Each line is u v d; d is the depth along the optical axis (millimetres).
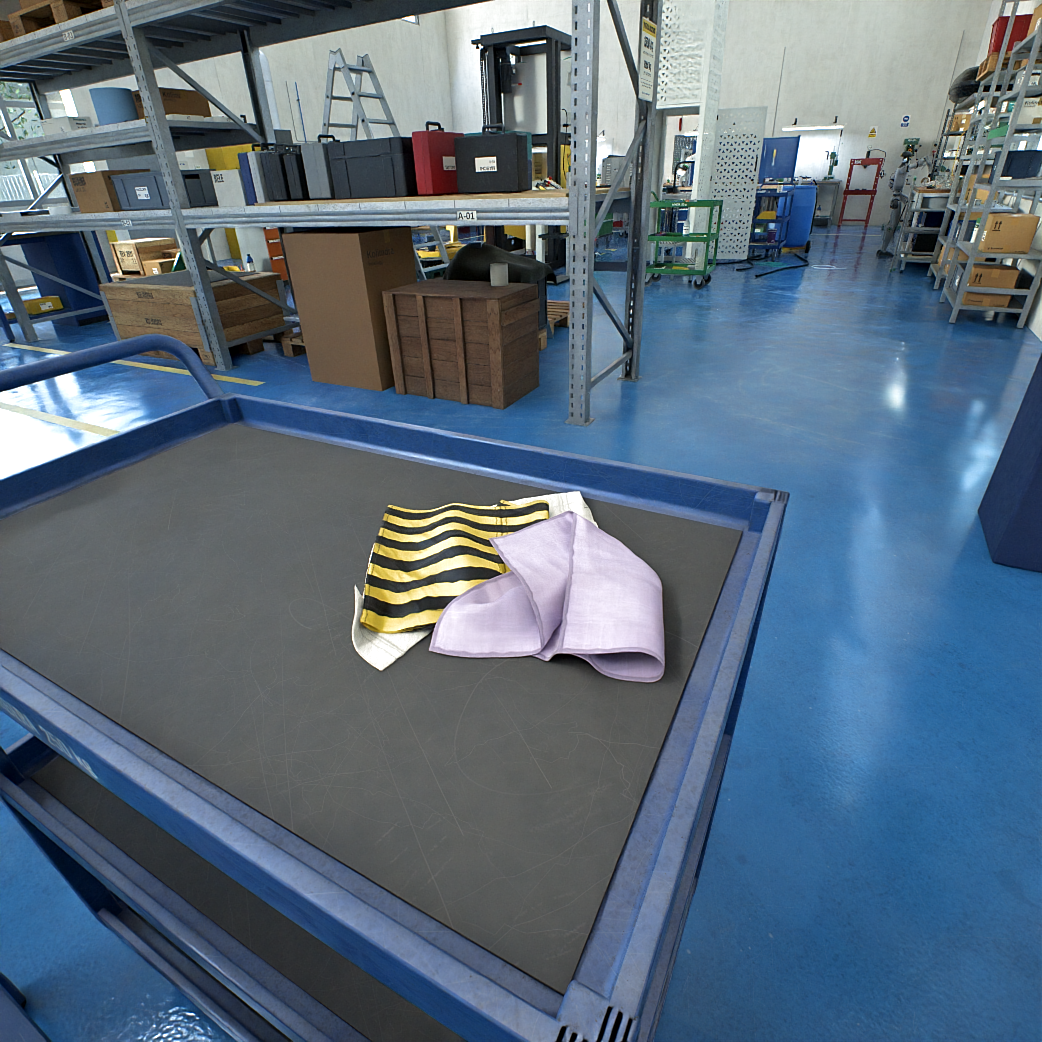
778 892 1050
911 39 11045
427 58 14594
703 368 3837
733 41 12349
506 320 3063
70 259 5726
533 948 271
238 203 3566
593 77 2301
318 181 3201
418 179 2931
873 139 12026
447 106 15659
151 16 3112
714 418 3065
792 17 11716
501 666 430
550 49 6628
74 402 3718
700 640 446
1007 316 4897
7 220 4655
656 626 426
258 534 605
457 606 462
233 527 619
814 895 1042
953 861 1080
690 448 2746
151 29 3631
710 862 1102
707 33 6215
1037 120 4005
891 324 4743
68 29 3424
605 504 634
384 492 676
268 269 7527
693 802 294
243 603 506
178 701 410
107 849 655
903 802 1188
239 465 757
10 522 647
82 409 3587
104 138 3706
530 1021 218
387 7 3329
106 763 326
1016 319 4796
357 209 3070
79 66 4520
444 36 14953
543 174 8126
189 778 359
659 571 525
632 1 12839
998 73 5060
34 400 3795
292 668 436
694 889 872
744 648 388
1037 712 1366
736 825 1163
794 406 3180
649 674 416
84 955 993
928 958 946
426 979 233
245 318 4472
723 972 946
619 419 3097
